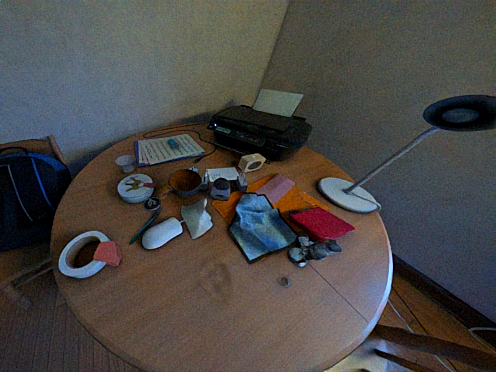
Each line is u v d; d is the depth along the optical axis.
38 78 0.680
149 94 0.938
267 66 1.192
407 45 0.645
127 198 0.547
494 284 0.644
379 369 0.419
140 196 0.551
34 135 0.813
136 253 0.433
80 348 0.659
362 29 0.735
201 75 1.006
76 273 0.361
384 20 0.674
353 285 0.382
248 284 0.380
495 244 0.615
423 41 0.612
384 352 0.430
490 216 0.606
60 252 0.432
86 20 0.632
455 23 0.549
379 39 0.701
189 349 0.298
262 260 0.423
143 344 0.302
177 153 0.806
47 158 0.694
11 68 0.627
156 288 0.372
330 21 0.819
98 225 0.498
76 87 0.760
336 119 0.927
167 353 0.294
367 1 0.697
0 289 0.630
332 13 0.803
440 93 0.615
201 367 0.282
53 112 0.784
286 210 0.550
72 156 0.978
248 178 0.683
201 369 0.280
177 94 1.019
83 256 0.425
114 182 0.652
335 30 0.813
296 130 0.716
